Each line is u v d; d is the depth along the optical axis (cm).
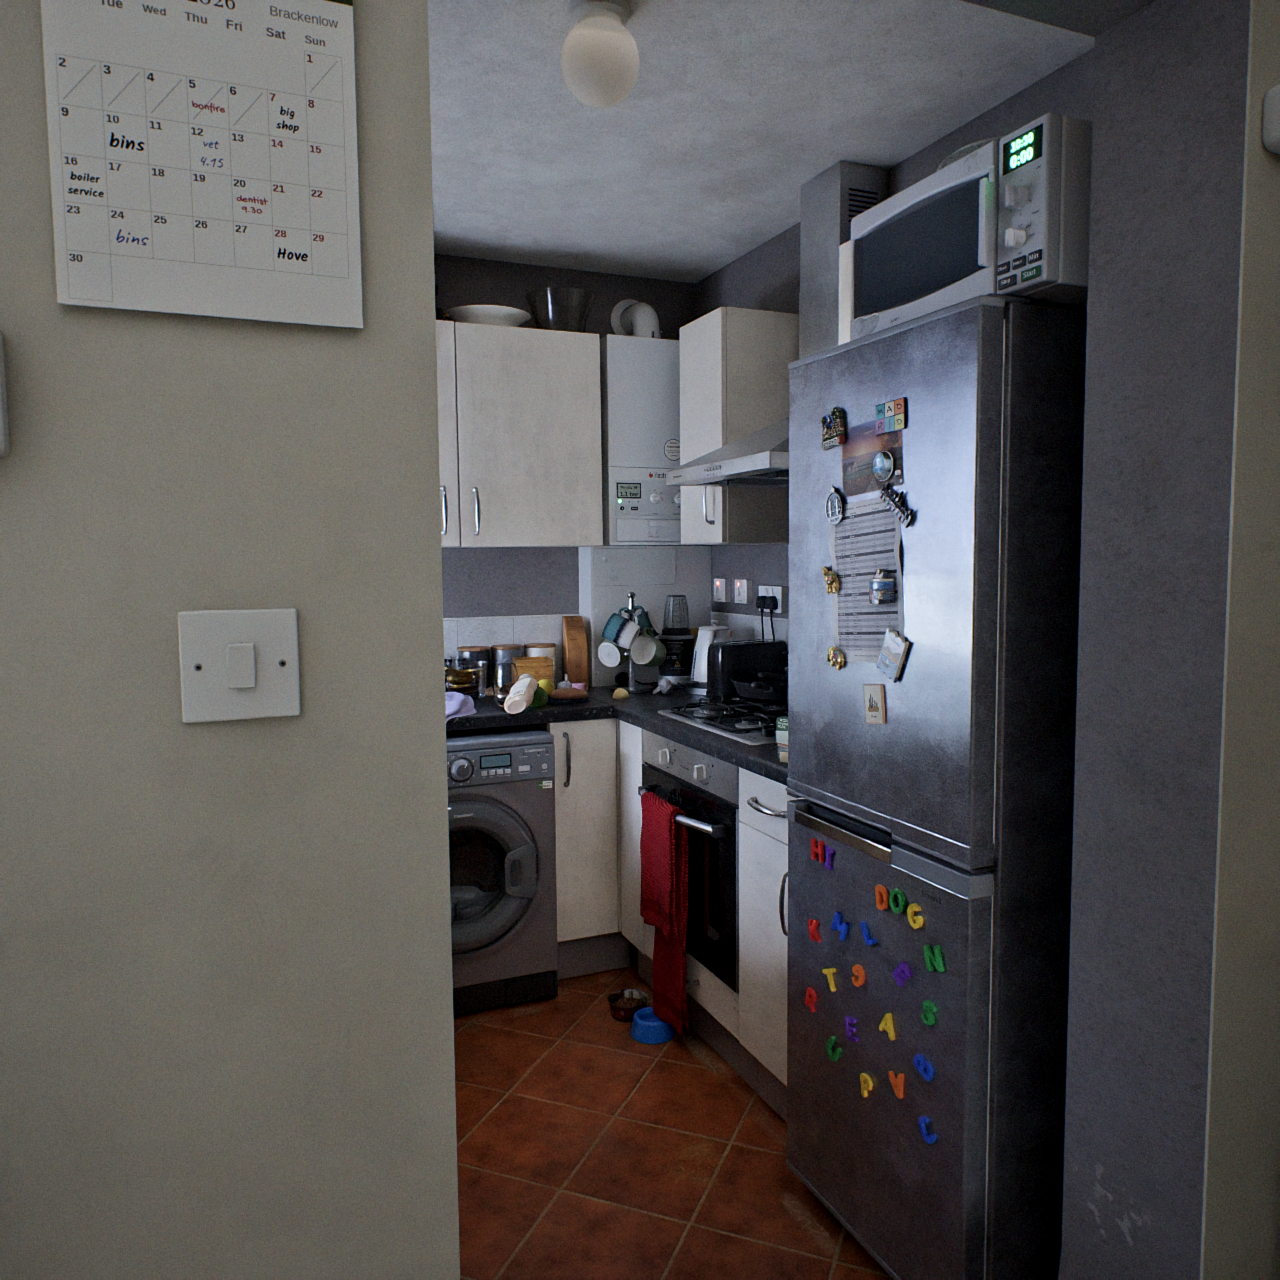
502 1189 212.6
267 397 75.2
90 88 68.4
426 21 77.9
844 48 204.0
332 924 80.0
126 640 72.5
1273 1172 131.7
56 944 72.1
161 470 72.7
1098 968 140.8
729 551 360.5
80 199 68.6
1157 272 127.5
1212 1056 125.0
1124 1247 138.6
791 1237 196.8
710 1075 258.7
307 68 73.8
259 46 72.4
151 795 73.9
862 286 185.6
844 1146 191.2
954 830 158.3
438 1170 85.0
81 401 70.3
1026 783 158.9
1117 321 133.5
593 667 357.7
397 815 81.4
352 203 75.8
